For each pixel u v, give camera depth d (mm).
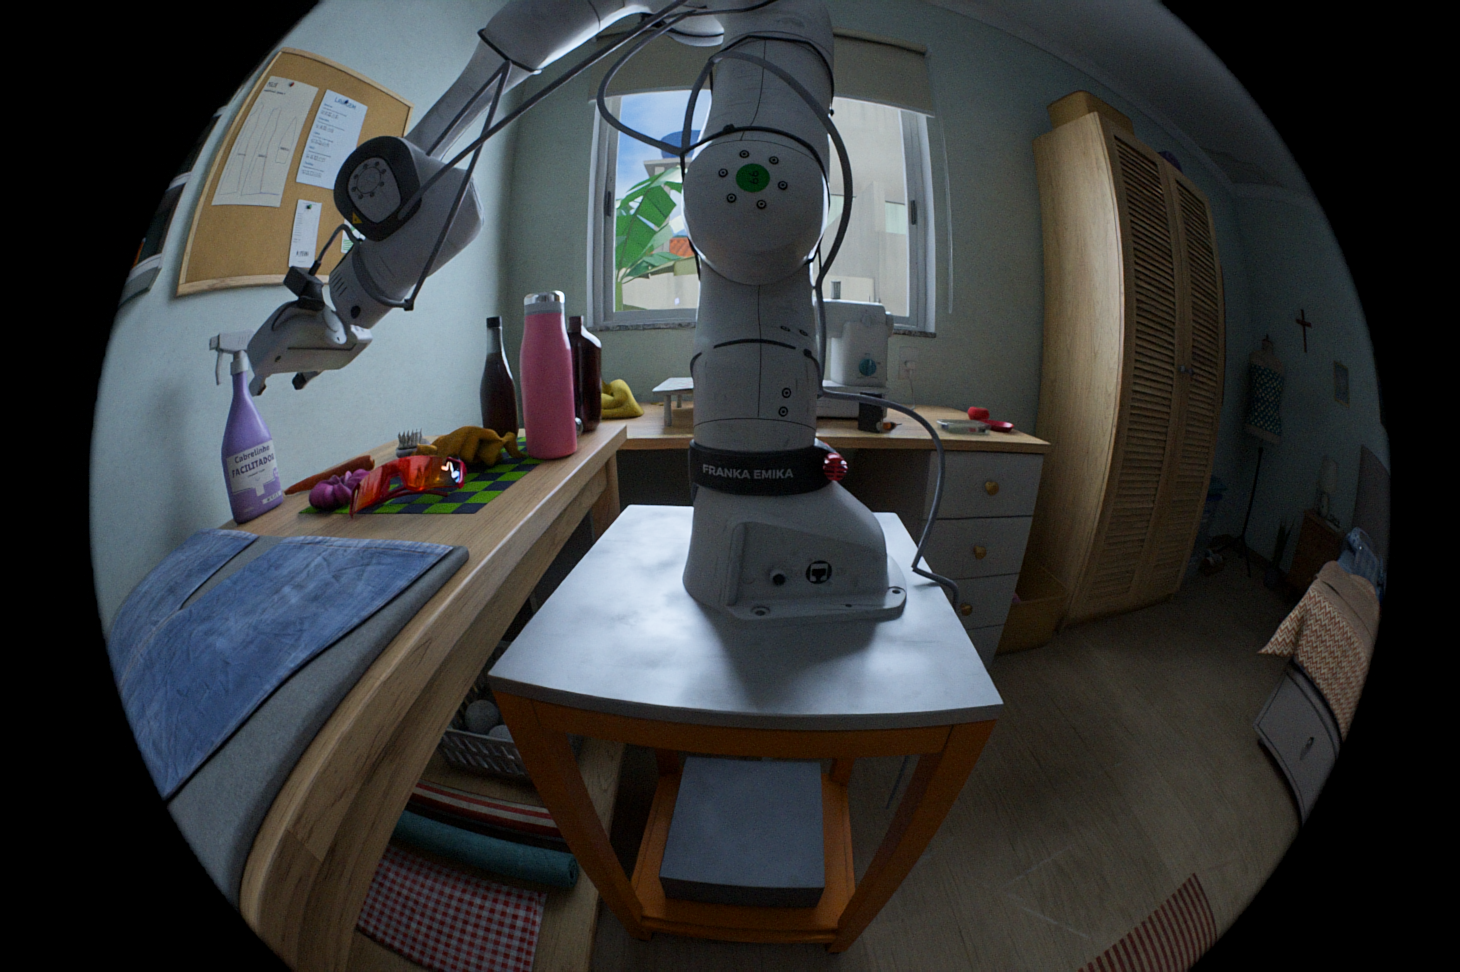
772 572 379
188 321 191
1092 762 812
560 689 291
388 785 170
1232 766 515
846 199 283
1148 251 910
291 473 498
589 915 436
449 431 1064
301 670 138
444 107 279
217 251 201
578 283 1350
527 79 1035
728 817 615
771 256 276
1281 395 1211
